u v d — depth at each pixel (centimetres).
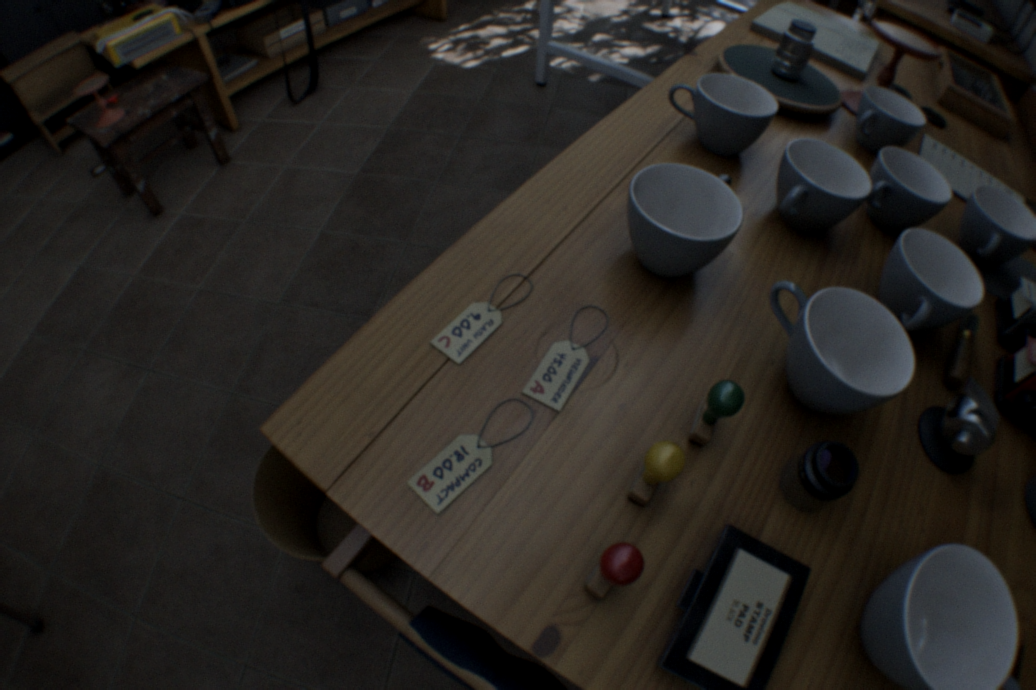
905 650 21.3
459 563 30.6
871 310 35.5
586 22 255.9
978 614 24.0
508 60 222.2
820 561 31.0
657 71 225.0
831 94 64.8
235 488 106.4
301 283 141.0
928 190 49.1
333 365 38.2
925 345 42.2
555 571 30.6
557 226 47.7
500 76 212.4
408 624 35.9
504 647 91.9
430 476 33.6
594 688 26.5
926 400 38.7
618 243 46.9
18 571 87.3
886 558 30.9
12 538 91.4
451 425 36.0
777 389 38.8
